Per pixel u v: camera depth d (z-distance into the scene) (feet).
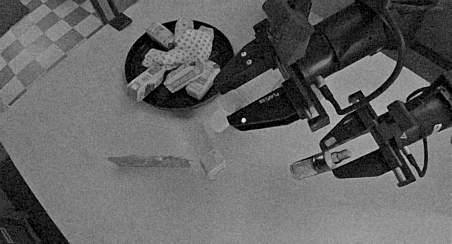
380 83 2.151
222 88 0.962
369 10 0.706
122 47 2.381
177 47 2.031
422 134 0.966
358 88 2.129
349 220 1.653
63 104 2.107
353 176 1.050
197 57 1.853
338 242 1.592
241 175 1.812
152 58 1.937
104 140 1.950
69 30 6.075
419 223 1.614
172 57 1.895
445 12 6.310
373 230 1.615
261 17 2.526
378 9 0.657
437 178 1.754
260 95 2.112
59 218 1.679
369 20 0.710
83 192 1.766
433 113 0.935
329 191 1.747
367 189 1.744
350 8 0.751
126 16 2.523
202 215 1.693
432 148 1.865
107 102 2.106
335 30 0.742
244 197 1.742
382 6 0.648
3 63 5.681
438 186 1.725
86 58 2.333
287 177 1.799
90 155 1.895
